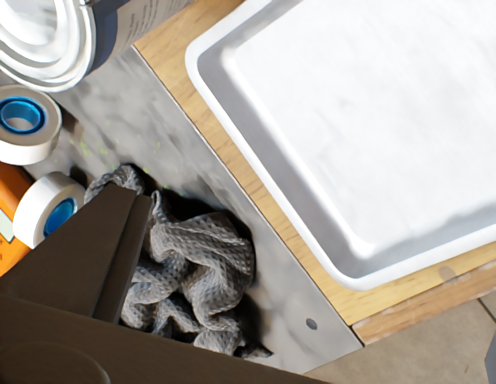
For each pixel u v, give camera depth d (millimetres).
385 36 715
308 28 747
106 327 73
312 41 750
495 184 722
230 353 909
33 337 70
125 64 871
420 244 769
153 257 930
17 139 911
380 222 794
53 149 934
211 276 915
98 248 130
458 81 700
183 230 881
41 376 64
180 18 815
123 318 953
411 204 770
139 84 873
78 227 133
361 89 746
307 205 811
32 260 123
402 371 2317
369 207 793
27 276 119
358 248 816
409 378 2316
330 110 770
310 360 916
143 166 918
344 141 777
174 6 741
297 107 786
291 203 807
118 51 721
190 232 880
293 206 807
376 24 715
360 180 785
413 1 691
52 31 705
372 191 784
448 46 692
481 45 679
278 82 785
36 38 718
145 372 70
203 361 73
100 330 73
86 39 692
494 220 715
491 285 770
